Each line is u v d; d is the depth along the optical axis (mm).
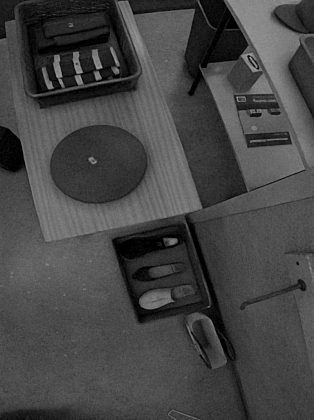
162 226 1386
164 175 912
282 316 711
